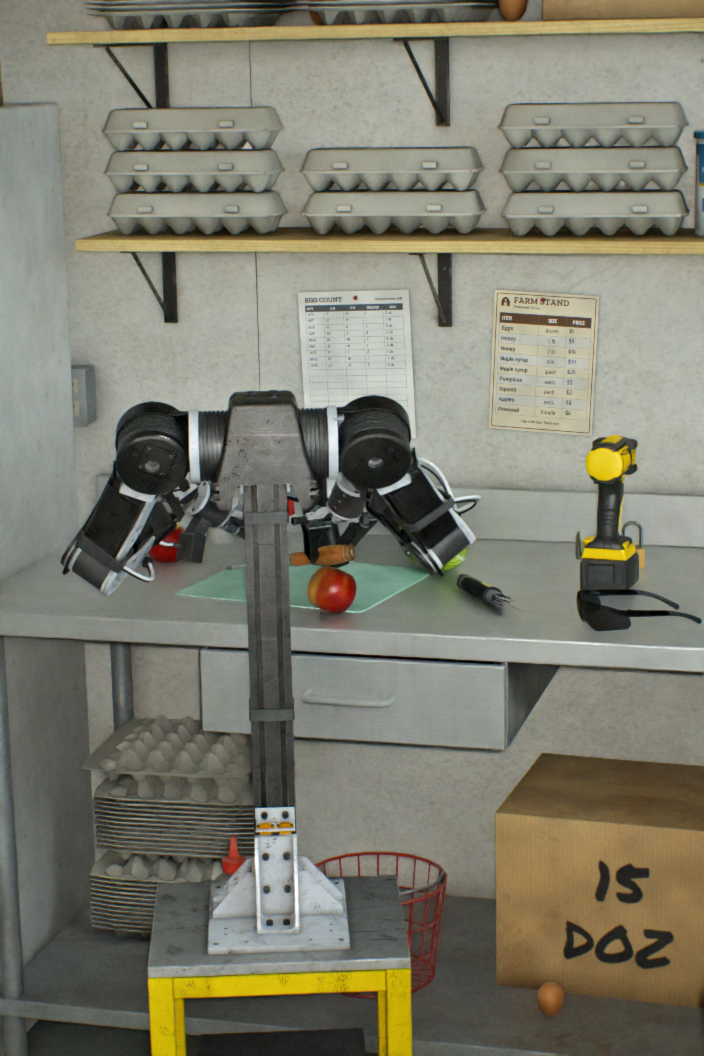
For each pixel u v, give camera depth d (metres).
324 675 3.361
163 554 3.773
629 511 3.832
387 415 3.103
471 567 3.712
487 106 3.767
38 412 3.860
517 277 3.816
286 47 3.835
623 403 3.815
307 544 3.498
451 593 3.544
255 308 3.950
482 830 4.049
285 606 3.145
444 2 3.443
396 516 3.209
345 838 4.123
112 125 3.759
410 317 3.880
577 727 3.960
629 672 3.914
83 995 3.667
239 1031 3.557
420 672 3.320
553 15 3.439
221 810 3.781
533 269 3.806
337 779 4.102
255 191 3.740
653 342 3.779
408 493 3.157
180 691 4.146
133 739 3.976
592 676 3.933
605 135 3.557
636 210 3.560
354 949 3.146
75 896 4.104
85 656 4.182
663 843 3.529
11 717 3.795
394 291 3.874
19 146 3.741
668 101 3.688
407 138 3.814
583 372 3.818
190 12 3.547
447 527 3.215
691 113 3.682
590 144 3.736
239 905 3.237
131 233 3.842
